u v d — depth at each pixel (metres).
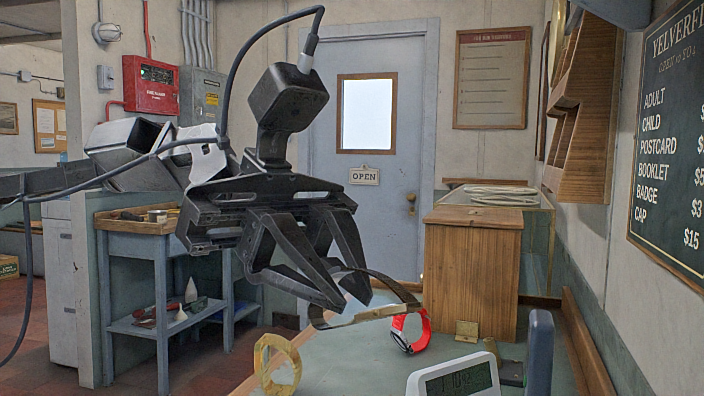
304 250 0.302
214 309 2.646
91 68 2.252
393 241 2.952
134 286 2.588
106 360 2.382
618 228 0.613
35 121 4.739
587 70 0.647
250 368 2.618
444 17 2.676
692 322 0.360
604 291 0.665
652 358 0.449
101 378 2.405
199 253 0.313
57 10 3.450
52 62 4.901
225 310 2.779
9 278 4.261
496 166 2.663
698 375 0.344
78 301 2.337
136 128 0.413
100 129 0.417
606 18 0.526
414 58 2.796
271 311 3.250
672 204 0.376
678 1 0.389
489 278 0.831
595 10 0.524
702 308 0.344
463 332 0.853
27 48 4.642
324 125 3.028
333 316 0.949
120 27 2.404
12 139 4.549
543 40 2.147
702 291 0.311
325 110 3.016
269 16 3.034
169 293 2.863
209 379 2.485
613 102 0.641
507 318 0.827
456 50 2.655
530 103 2.572
